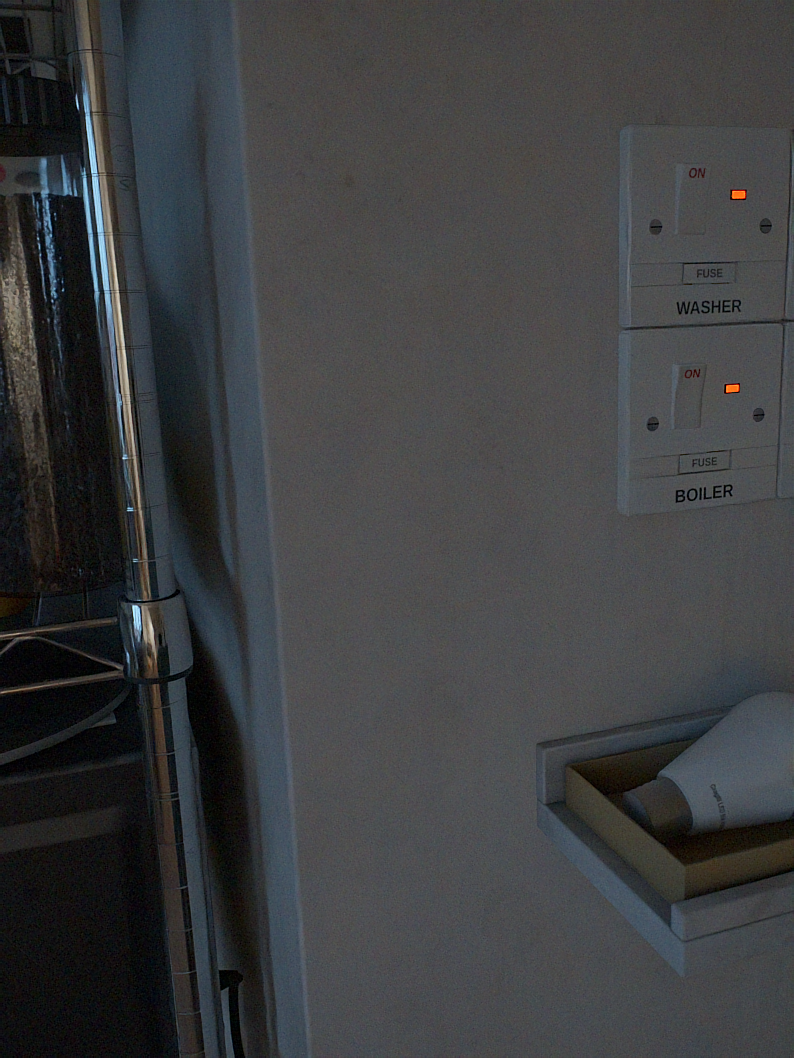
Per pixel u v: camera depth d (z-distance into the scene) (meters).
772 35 0.441
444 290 0.413
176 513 0.841
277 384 0.397
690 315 0.445
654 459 0.453
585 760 0.472
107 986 0.539
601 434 0.452
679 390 0.448
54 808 0.514
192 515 0.710
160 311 0.777
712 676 0.501
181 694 0.483
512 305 0.425
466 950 0.483
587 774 0.468
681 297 0.441
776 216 0.450
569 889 0.497
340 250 0.395
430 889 0.469
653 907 0.385
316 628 0.423
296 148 0.382
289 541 0.412
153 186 0.721
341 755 0.439
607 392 0.448
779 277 0.457
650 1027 0.534
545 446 0.443
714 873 0.379
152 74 0.645
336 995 0.463
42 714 0.536
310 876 0.446
